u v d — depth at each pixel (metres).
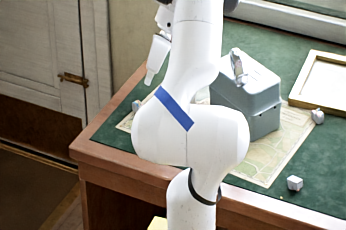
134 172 2.369
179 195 1.892
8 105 3.532
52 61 3.335
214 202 1.894
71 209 3.290
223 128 1.811
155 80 2.702
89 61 3.239
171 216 1.921
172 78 1.851
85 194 2.529
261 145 2.424
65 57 3.287
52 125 3.458
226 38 2.894
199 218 1.899
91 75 3.261
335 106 2.526
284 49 2.830
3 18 3.377
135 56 3.122
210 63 1.856
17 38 3.383
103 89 3.232
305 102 2.552
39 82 3.420
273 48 2.836
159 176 2.335
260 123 2.426
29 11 3.299
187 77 1.844
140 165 2.372
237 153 1.817
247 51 2.825
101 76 3.212
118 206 2.737
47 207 3.295
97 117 2.557
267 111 2.423
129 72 3.164
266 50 2.827
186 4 1.878
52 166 3.495
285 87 2.652
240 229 2.307
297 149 2.405
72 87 3.330
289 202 2.229
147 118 1.840
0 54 3.462
